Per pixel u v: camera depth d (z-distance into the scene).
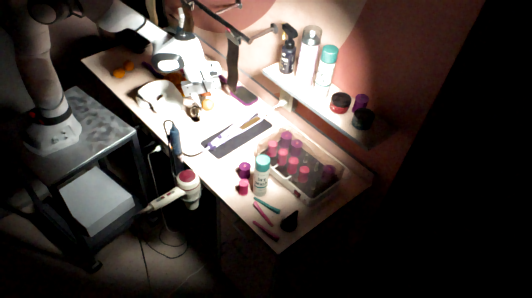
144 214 2.399
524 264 2.561
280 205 1.698
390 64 1.412
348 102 1.526
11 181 2.702
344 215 1.839
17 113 3.053
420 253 2.563
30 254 2.415
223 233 1.993
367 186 1.782
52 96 1.615
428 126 1.510
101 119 1.960
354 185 1.781
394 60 1.392
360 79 1.544
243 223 1.664
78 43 3.272
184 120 1.949
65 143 1.850
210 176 1.765
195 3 1.815
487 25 1.221
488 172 2.980
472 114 3.328
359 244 2.112
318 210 1.695
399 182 1.785
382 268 2.489
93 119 1.957
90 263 2.294
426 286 2.438
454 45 1.214
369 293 2.392
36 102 1.697
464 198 2.831
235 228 1.739
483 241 2.640
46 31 1.517
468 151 3.089
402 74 1.397
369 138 1.490
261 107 1.893
